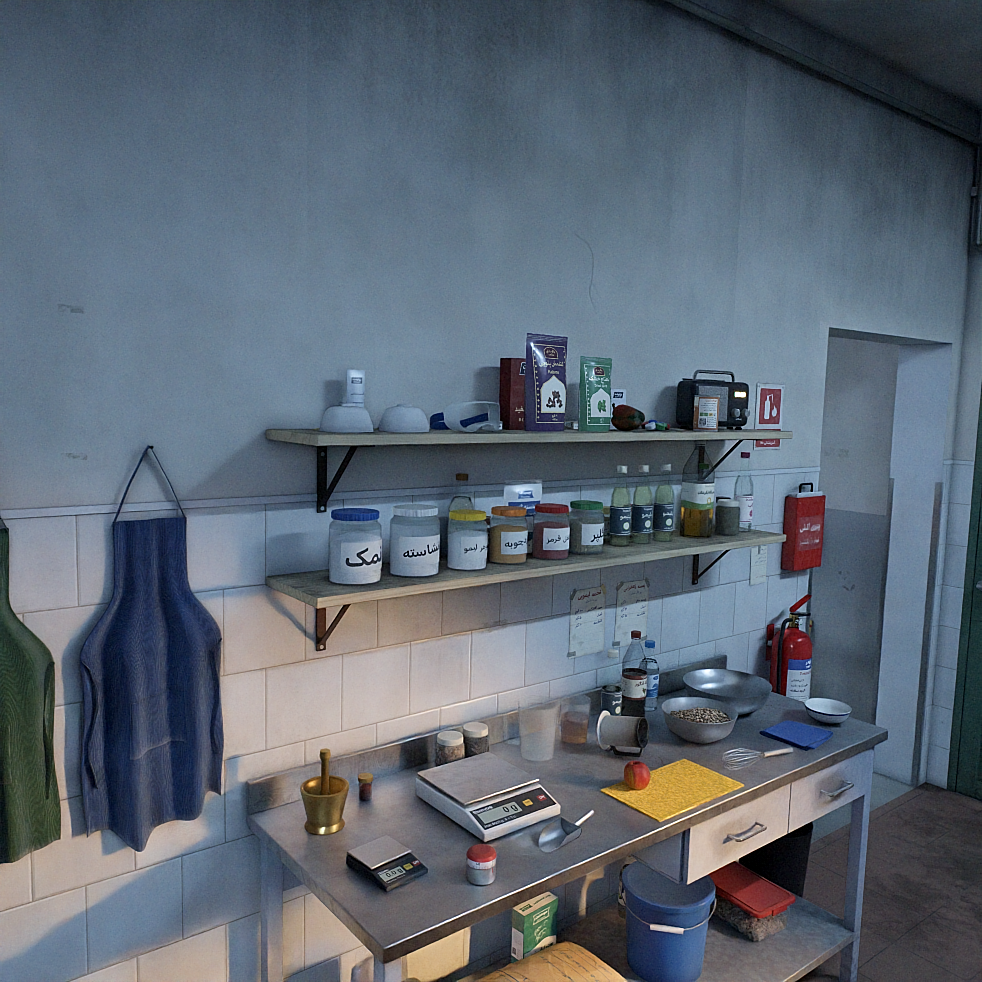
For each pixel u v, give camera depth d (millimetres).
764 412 3137
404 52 2086
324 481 2061
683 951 2423
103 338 1731
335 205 2014
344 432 1874
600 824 2016
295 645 2065
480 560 2125
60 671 1744
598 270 2557
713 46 2771
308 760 2118
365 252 2075
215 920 2008
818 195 3215
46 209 1646
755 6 2881
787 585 3349
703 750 2461
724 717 2541
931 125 3678
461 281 2256
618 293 2618
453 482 2306
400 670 2261
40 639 1715
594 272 2548
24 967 1759
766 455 3177
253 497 1957
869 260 3480
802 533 3276
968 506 4071
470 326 2289
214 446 1894
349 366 2079
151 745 1850
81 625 1760
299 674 2079
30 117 1614
